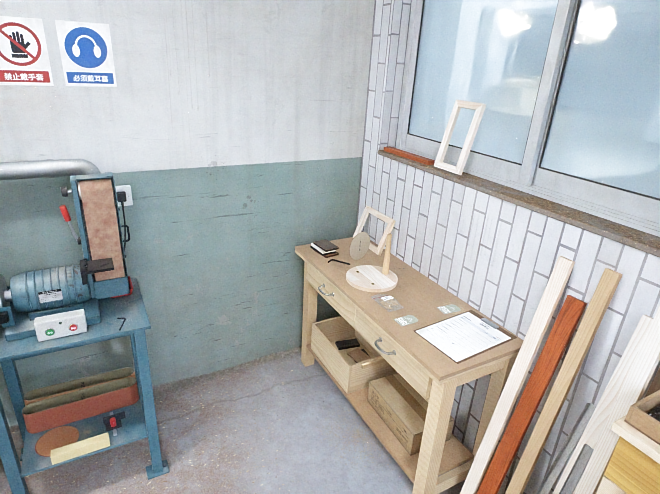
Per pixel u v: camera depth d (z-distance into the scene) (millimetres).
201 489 1876
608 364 1413
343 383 2242
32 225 1841
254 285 2467
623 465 997
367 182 2483
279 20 2010
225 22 1907
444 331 1705
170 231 2128
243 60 2000
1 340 1516
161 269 2176
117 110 1835
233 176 2177
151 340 2291
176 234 2148
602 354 1424
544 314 1521
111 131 1853
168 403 2317
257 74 2052
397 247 2321
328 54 2179
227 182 2174
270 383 2498
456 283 1969
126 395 1955
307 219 2473
